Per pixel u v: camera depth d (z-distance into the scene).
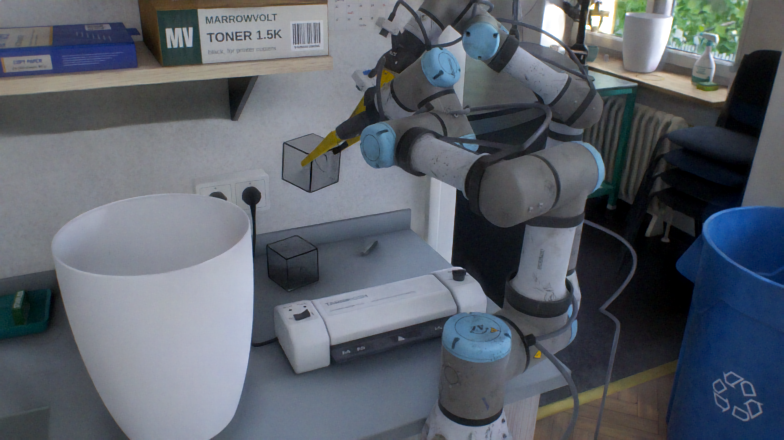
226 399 0.896
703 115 3.319
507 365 0.833
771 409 1.728
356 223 1.511
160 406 0.832
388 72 1.193
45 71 0.913
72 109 1.171
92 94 1.176
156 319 0.764
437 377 1.065
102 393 0.850
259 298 1.276
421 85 0.954
